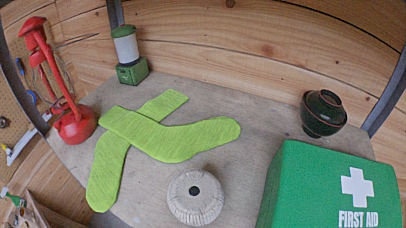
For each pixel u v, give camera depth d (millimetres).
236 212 217
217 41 393
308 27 278
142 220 199
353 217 119
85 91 953
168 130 324
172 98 408
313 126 283
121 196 224
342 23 232
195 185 183
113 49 560
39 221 394
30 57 153
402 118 248
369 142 303
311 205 144
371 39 212
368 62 246
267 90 427
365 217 112
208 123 346
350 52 260
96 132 324
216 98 423
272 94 428
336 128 255
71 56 753
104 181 232
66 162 253
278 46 338
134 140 300
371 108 302
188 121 360
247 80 433
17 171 445
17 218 302
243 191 244
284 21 295
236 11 323
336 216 127
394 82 219
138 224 193
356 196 139
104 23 486
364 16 192
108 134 312
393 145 307
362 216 115
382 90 257
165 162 277
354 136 323
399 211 91
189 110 387
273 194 177
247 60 395
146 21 425
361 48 239
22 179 477
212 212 163
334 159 188
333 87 333
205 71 469
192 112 382
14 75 175
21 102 212
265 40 342
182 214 158
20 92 204
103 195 212
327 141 316
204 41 406
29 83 503
